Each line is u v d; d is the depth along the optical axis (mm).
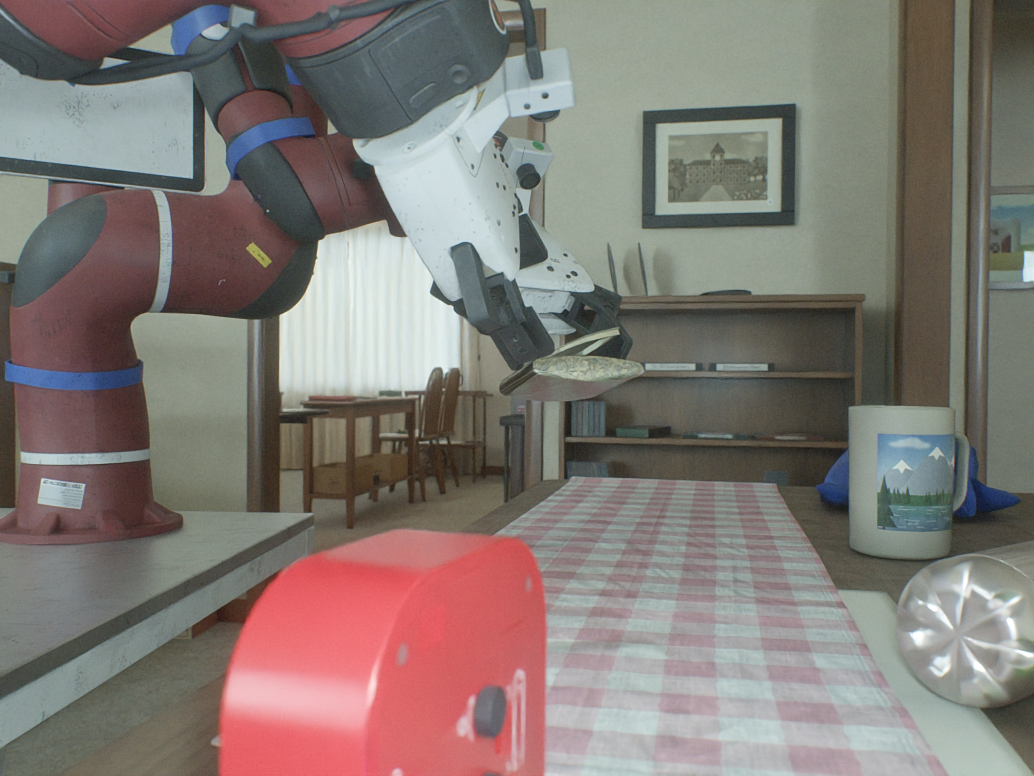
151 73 453
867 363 2959
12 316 1009
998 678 421
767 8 3006
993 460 4067
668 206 3055
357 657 203
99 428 1038
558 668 503
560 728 417
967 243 2896
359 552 244
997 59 4044
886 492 816
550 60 502
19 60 428
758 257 3021
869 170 2950
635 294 3100
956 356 2907
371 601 213
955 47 2896
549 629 581
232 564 942
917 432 806
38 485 1028
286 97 848
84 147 1061
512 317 555
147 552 952
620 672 496
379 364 8507
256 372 3360
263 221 1055
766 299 2761
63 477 1026
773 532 949
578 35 3127
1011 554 461
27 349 1008
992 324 4061
